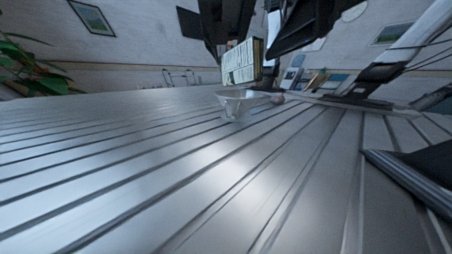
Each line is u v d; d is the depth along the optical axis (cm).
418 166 11.7
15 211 8.9
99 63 156.2
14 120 23.8
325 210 9.4
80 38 135.8
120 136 19.7
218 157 14.9
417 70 173.1
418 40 24.0
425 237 8.0
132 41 163.9
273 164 13.9
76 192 10.3
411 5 151.9
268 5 33.6
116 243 7.4
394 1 158.2
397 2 157.1
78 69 149.1
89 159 14.1
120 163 14.5
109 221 8.5
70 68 143.8
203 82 282.7
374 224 8.6
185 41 204.9
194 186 11.1
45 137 18.3
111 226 8.9
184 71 236.8
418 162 11.8
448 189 9.6
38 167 12.8
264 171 12.9
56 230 7.9
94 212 8.9
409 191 11.9
